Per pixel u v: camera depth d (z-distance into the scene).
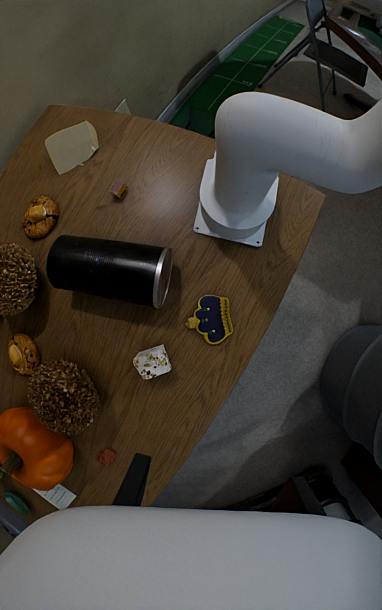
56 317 0.457
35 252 0.455
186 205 0.432
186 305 0.440
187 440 0.452
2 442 0.338
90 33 0.348
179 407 0.449
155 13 0.428
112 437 0.462
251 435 1.202
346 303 1.140
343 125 0.141
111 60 0.517
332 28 0.377
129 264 0.344
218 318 0.429
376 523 1.174
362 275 1.127
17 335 0.448
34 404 0.340
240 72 1.094
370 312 1.132
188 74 0.978
